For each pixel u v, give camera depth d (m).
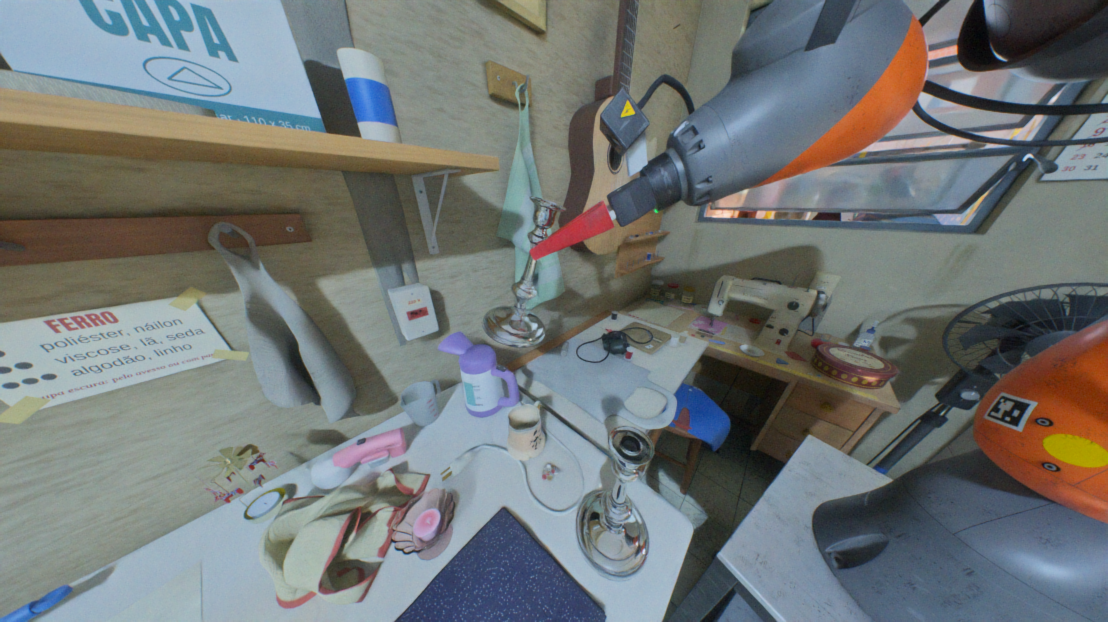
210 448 0.408
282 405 0.384
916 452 1.066
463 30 0.481
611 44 0.761
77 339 0.295
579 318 1.135
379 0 0.390
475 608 0.309
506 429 0.571
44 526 0.319
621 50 0.669
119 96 0.191
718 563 0.423
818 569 0.397
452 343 0.567
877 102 0.206
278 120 0.297
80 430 0.317
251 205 0.362
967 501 0.302
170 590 0.330
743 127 0.233
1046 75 0.188
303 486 0.455
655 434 1.168
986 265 0.813
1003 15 0.183
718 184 0.265
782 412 0.963
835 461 0.562
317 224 0.419
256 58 0.273
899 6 0.184
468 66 0.506
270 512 0.403
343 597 0.311
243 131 0.226
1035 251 0.752
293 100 0.299
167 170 0.307
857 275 1.012
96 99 0.184
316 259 0.432
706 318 1.283
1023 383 0.237
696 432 0.999
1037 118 2.782
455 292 0.644
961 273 0.850
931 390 0.980
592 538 0.368
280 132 0.241
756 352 0.991
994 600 0.274
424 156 0.335
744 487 1.228
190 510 0.414
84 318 0.295
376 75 0.315
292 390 0.391
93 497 0.340
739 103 0.232
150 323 0.329
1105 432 0.194
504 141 0.612
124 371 0.326
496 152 0.606
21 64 0.200
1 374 0.270
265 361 0.367
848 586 0.372
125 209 0.295
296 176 0.385
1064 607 0.244
